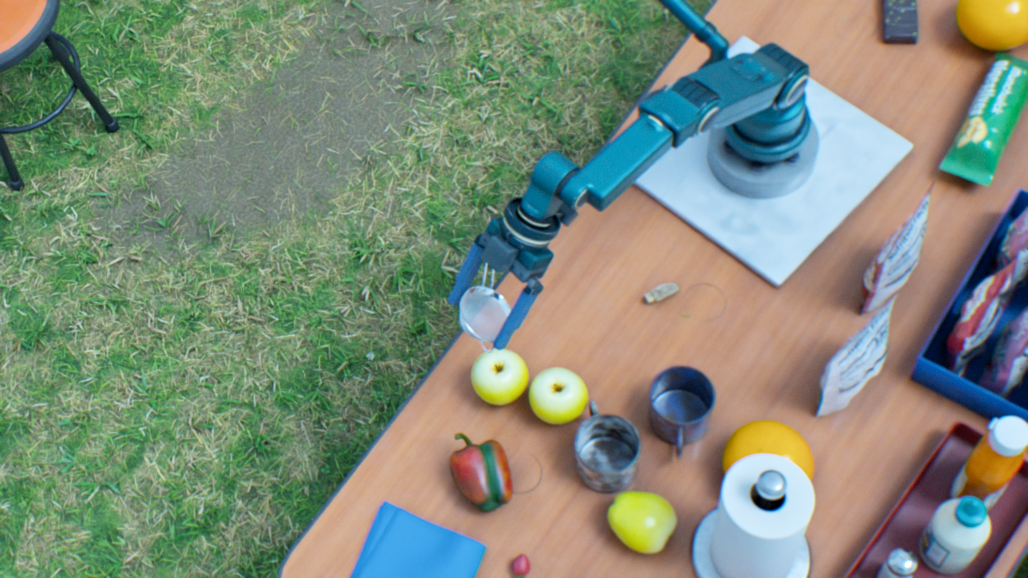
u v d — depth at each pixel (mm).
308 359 3074
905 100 2253
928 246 2138
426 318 3060
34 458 3102
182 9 3571
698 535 2007
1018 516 1934
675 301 2183
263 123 3369
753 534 1775
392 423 2189
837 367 1933
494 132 3230
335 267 3160
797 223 2183
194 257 3245
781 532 1768
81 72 3547
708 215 2220
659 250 2226
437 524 2104
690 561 2005
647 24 3274
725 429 2078
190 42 3519
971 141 2130
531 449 2126
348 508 2143
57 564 2970
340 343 3075
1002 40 2201
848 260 2154
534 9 3356
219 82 3448
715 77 1956
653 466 2076
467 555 2046
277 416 3030
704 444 2075
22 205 3405
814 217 2182
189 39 3524
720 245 2202
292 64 3427
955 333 1952
